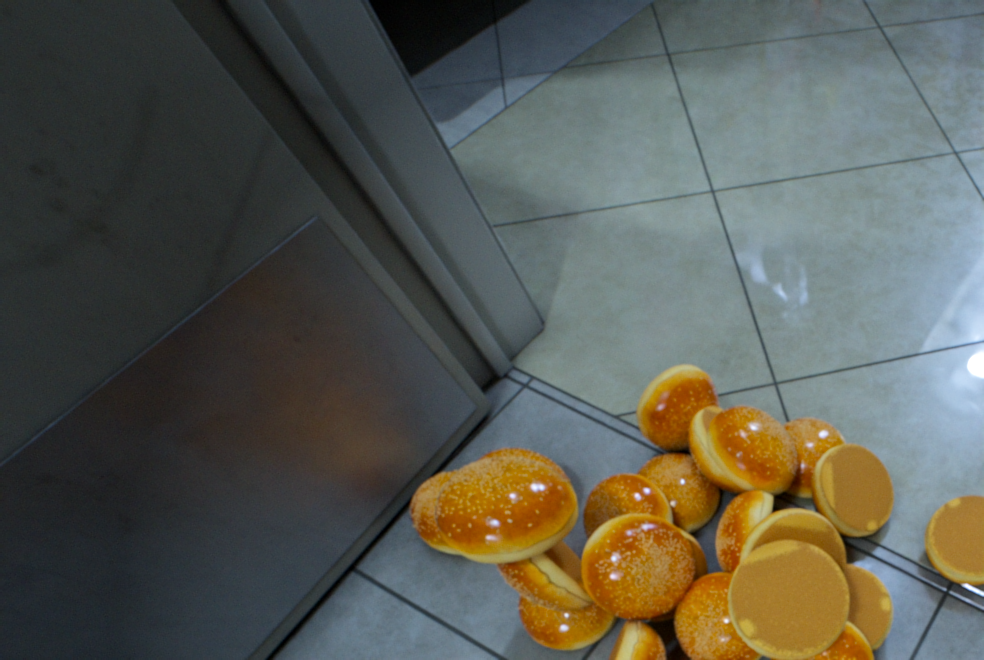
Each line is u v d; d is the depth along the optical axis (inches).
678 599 19.55
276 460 18.75
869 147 34.49
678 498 22.45
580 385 26.93
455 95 35.84
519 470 15.68
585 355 27.66
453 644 21.87
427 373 22.32
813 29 39.62
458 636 22.00
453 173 21.32
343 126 17.59
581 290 29.37
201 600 18.43
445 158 20.84
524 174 32.93
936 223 31.89
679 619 19.88
